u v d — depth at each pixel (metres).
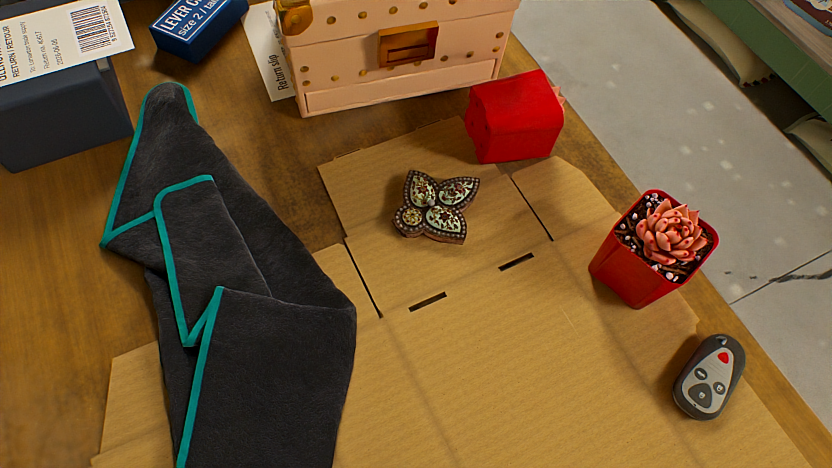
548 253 0.455
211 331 0.393
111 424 0.379
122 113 0.473
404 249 0.452
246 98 0.525
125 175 0.476
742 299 1.297
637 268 0.393
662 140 1.514
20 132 0.441
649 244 0.384
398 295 0.433
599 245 0.461
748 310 1.284
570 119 0.528
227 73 0.539
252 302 0.408
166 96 0.491
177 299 0.408
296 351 0.395
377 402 0.394
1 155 0.451
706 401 0.391
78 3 0.470
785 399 0.409
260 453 0.371
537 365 0.411
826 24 1.358
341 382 0.394
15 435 0.376
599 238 0.464
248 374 0.387
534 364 0.411
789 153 1.511
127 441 0.375
